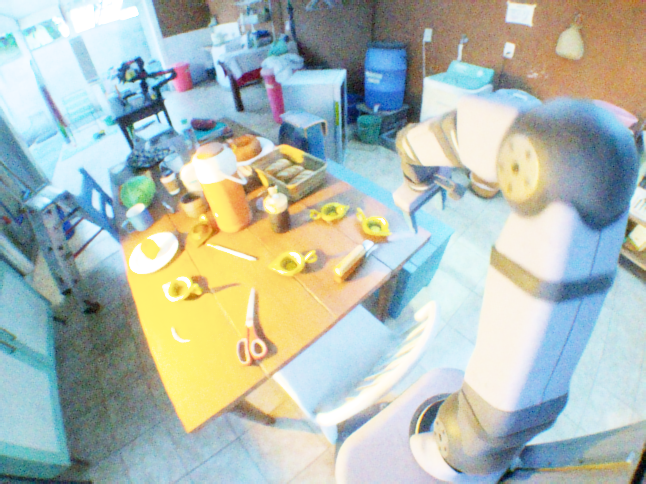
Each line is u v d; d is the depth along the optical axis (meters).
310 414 0.753
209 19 5.274
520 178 0.139
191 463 0.927
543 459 0.238
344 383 0.823
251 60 3.395
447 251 1.728
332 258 0.772
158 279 0.745
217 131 1.437
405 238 0.810
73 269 1.336
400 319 1.413
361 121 2.833
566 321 0.137
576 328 0.139
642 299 1.257
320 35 3.315
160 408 1.099
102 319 1.460
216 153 0.694
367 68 2.552
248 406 0.757
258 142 1.214
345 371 0.855
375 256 0.768
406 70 2.697
